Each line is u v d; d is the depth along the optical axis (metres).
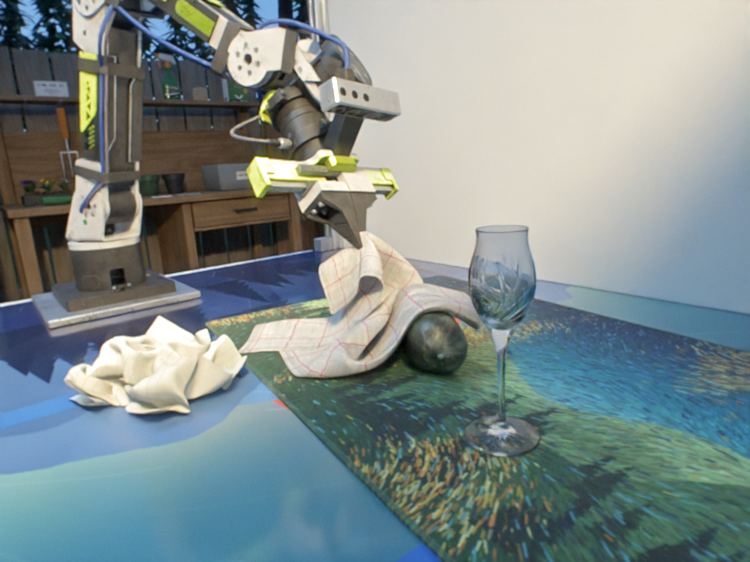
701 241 0.570
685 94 0.556
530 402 0.376
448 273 0.819
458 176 0.829
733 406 0.354
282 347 0.512
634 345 0.473
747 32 0.505
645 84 0.586
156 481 0.309
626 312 0.577
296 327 0.554
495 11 0.721
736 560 0.224
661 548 0.233
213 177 2.577
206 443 0.349
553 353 0.465
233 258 3.104
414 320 0.429
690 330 0.510
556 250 0.714
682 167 0.571
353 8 0.954
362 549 0.246
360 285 0.524
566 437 0.327
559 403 0.372
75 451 0.349
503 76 0.729
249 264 0.991
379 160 0.975
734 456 0.298
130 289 0.717
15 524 0.278
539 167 0.711
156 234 2.806
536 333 0.518
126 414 0.398
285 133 0.558
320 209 0.528
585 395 0.382
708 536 0.239
